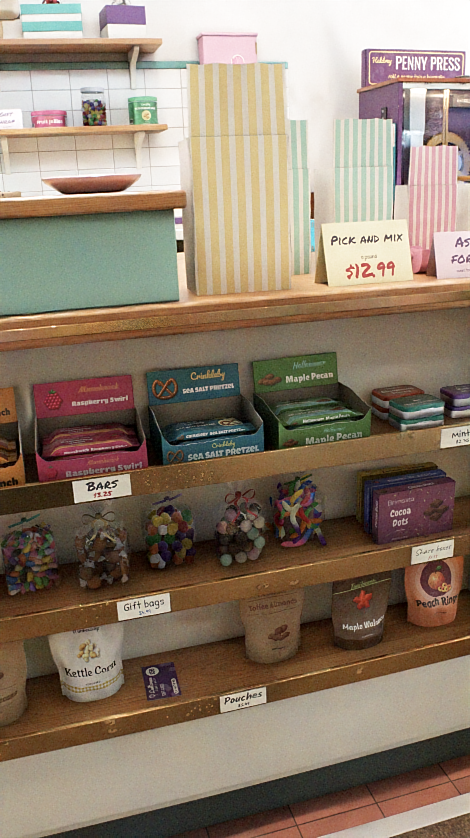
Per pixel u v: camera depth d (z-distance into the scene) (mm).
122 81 2923
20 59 2802
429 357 1192
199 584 1024
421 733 1242
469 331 1199
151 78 2950
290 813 1240
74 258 843
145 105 2830
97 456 948
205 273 922
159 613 1018
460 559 1263
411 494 1126
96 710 1084
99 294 863
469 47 3289
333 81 3166
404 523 1139
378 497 1110
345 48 3137
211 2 2932
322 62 3129
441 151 1107
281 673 1151
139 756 1089
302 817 1231
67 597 1025
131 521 1131
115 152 2999
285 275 946
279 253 935
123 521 1127
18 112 2746
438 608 1248
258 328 1094
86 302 862
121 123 2971
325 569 1075
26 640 1142
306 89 3145
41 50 2749
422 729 1240
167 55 2948
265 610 1168
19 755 1025
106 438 974
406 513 1134
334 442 1015
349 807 1247
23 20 2619
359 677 1158
